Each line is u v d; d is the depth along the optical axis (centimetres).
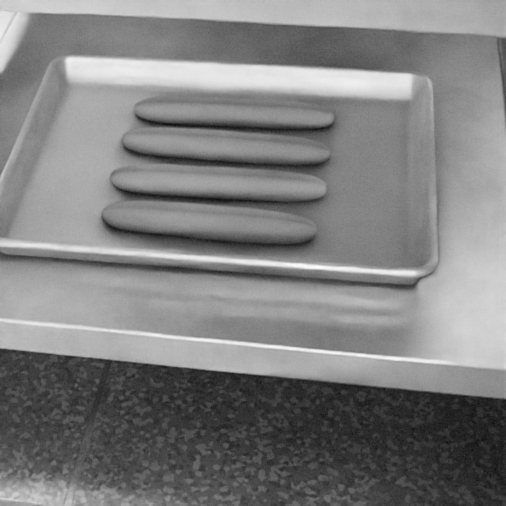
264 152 108.6
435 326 92.4
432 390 91.6
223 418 104.8
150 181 106.1
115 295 97.6
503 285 95.5
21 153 109.8
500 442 100.4
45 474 101.2
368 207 103.9
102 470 101.2
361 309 94.5
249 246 100.8
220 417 104.9
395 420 103.3
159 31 130.1
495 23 70.9
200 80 119.6
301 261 94.9
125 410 106.3
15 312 96.8
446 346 90.7
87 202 106.9
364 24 72.8
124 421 105.3
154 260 99.0
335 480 98.7
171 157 111.4
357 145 111.0
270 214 100.8
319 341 92.0
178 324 94.5
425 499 96.4
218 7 74.2
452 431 101.8
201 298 96.7
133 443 103.3
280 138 109.3
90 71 121.6
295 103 113.6
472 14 70.9
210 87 119.6
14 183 107.3
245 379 108.3
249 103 114.1
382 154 109.7
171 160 111.0
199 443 102.8
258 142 109.0
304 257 99.3
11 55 128.1
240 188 104.8
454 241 100.1
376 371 91.5
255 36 128.0
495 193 104.7
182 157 111.0
